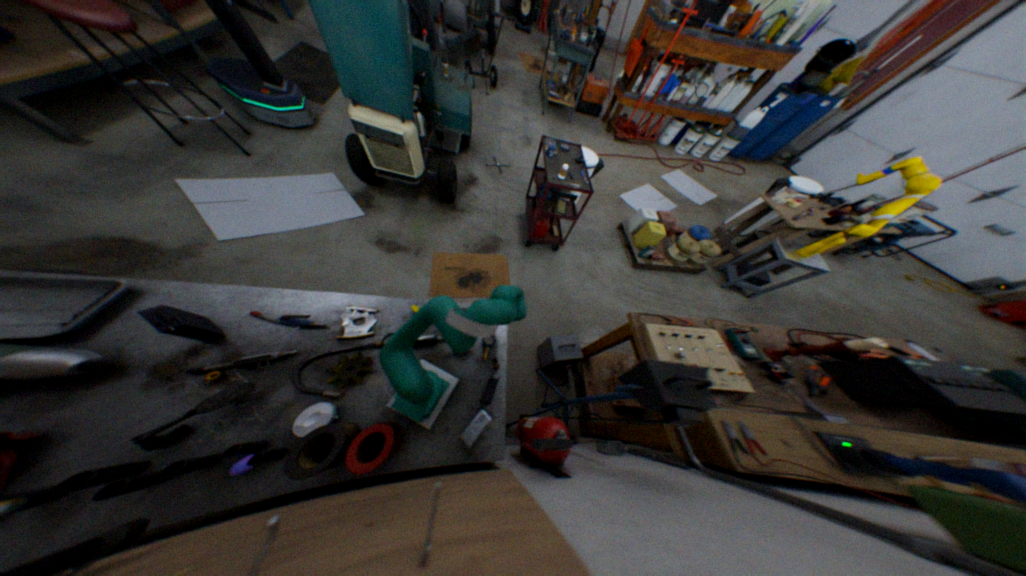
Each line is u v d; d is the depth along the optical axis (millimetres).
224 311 825
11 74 1864
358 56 1594
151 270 1666
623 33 7274
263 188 2132
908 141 4290
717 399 1052
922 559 502
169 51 2392
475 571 260
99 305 767
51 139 1976
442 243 2287
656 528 407
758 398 1128
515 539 311
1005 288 3574
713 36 3791
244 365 761
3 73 1855
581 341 2073
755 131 4877
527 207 2666
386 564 289
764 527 479
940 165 4057
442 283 2045
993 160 3555
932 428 1252
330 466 638
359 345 827
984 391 1139
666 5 3541
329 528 408
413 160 1979
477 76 4478
